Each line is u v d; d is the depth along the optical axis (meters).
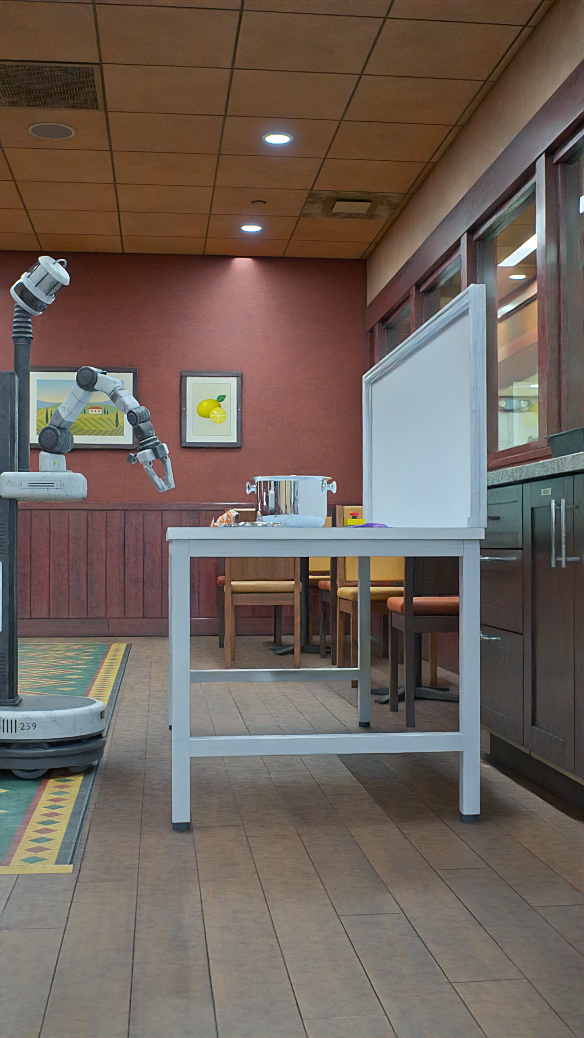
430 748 2.899
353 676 4.445
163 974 1.870
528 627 3.242
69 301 8.863
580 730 2.835
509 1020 1.682
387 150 6.588
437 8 4.816
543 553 3.142
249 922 2.134
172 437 8.931
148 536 8.887
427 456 3.548
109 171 6.954
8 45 5.166
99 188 7.287
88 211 7.792
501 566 3.502
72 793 3.225
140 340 8.918
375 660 7.036
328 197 7.521
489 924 2.118
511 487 3.404
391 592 5.695
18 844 2.667
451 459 3.253
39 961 1.925
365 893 2.313
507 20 4.924
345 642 8.345
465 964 1.913
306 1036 1.631
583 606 2.820
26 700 3.642
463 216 6.170
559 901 2.253
